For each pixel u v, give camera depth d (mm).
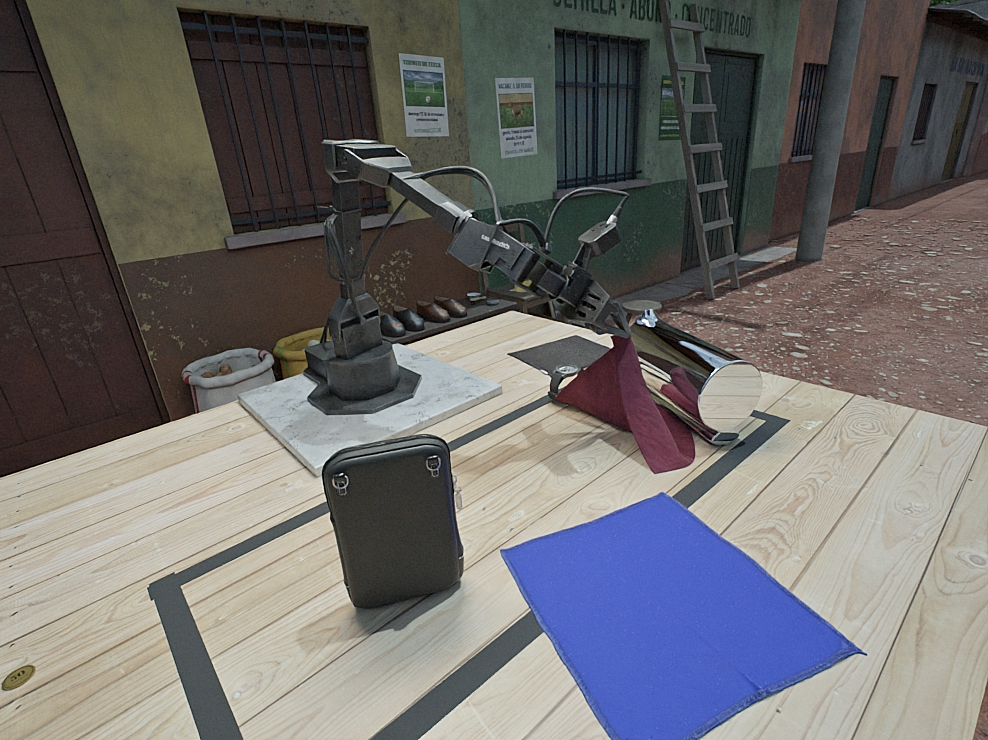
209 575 580
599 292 689
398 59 2788
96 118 2059
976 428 749
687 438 775
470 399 918
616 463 730
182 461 819
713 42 4571
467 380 995
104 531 667
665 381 783
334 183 810
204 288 2465
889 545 552
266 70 2462
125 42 2059
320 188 2762
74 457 855
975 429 747
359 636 491
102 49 2021
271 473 768
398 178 734
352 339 914
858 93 7211
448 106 3054
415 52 2839
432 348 1230
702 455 734
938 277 4508
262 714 427
